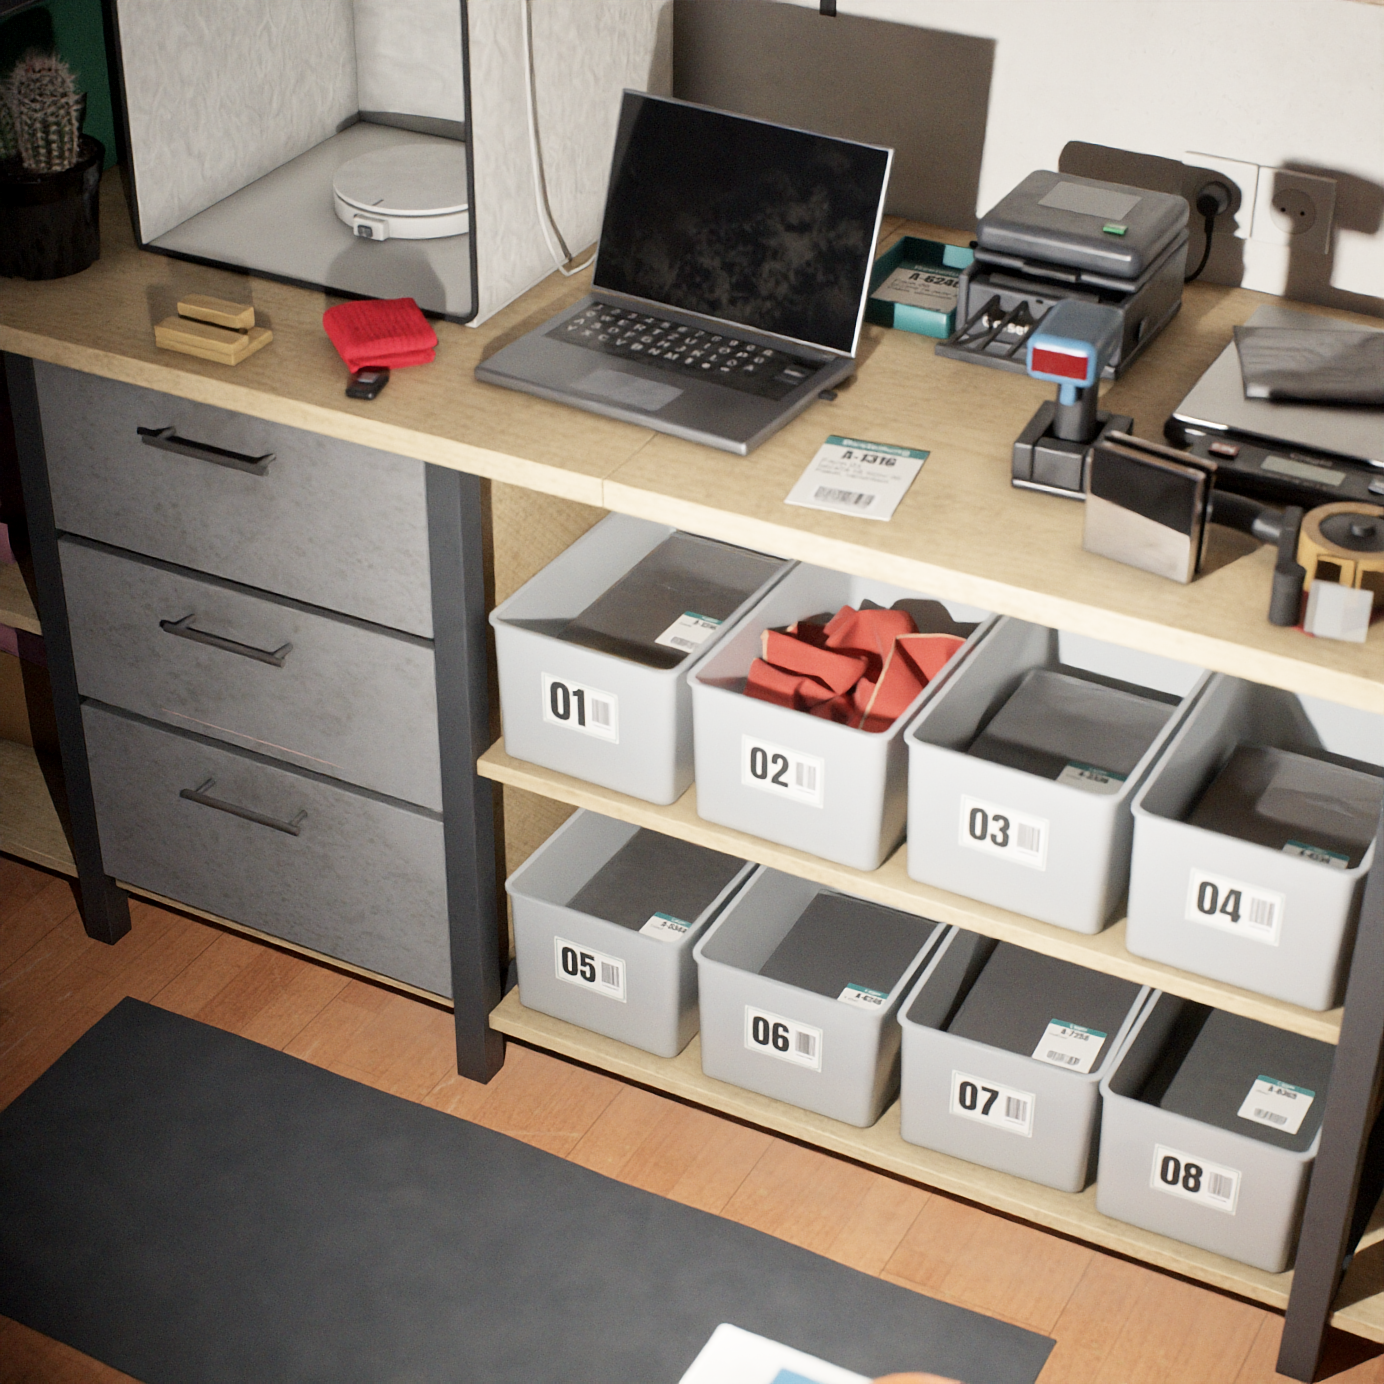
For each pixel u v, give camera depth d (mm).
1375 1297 2653
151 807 3122
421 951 3015
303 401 2657
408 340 2709
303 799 2986
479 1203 2906
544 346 2723
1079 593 2344
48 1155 2968
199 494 2830
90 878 3245
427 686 2805
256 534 2818
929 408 2644
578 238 2949
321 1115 3026
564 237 2920
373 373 2687
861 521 2452
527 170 2808
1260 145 2803
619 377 2662
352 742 2903
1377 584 2302
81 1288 2797
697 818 2747
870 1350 2725
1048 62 2874
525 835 3087
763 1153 2980
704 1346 2730
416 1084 3078
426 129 3249
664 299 2789
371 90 3260
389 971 3059
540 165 2830
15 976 3241
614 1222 2883
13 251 2883
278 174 3144
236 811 2995
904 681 2741
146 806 3126
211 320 2764
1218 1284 2693
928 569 2387
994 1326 2755
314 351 2753
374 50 3228
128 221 3041
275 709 2936
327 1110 3034
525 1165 2960
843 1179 2945
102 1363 2715
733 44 3050
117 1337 2740
